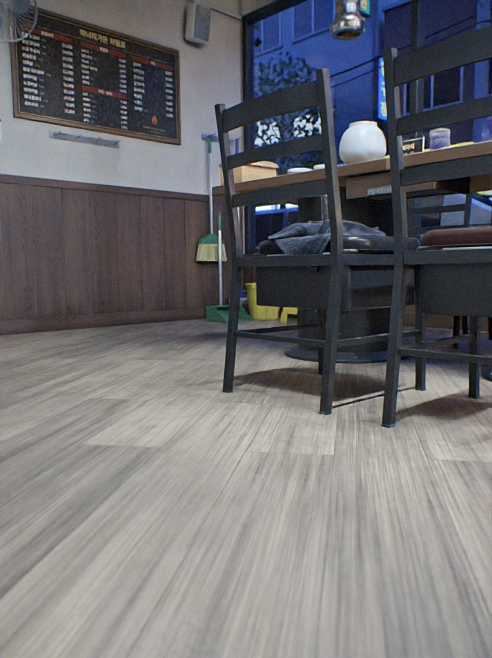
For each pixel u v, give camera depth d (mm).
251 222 4886
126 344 3063
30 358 2602
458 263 1367
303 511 922
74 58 3780
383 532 845
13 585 713
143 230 4235
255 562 763
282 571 739
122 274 4140
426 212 3298
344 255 1538
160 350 2816
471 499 962
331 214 1510
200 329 3802
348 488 1016
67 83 3758
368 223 2370
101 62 3910
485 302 1328
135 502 966
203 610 656
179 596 685
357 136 2073
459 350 2697
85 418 1524
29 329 3701
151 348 2893
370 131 2071
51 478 1083
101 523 886
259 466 1135
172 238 4414
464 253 1284
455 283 1376
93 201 3951
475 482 1038
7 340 3308
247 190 2430
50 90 3685
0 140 3508
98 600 679
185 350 2805
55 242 3787
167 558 776
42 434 1378
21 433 1388
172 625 629
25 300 3677
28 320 3693
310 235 1814
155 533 850
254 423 1454
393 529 854
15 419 1522
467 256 1280
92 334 3574
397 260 1399
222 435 1352
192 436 1347
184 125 4419
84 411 1600
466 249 1280
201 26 4312
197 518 900
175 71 4318
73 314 3905
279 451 1228
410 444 1266
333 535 837
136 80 4100
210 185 4553
